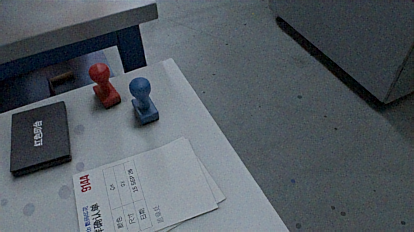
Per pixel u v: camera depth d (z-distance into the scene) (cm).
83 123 47.2
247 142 143.5
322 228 117.5
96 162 42.7
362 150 138.8
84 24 50.2
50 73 150.4
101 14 51.2
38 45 49.2
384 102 147.6
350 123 148.6
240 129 148.4
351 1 142.2
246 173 40.9
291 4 179.9
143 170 41.4
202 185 39.7
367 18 137.7
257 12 211.1
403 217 119.1
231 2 220.1
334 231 116.6
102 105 49.4
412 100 156.6
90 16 50.9
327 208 122.3
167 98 49.9
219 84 168.2
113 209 38.0
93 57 157.1
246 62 178.9
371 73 145.9
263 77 170.6
